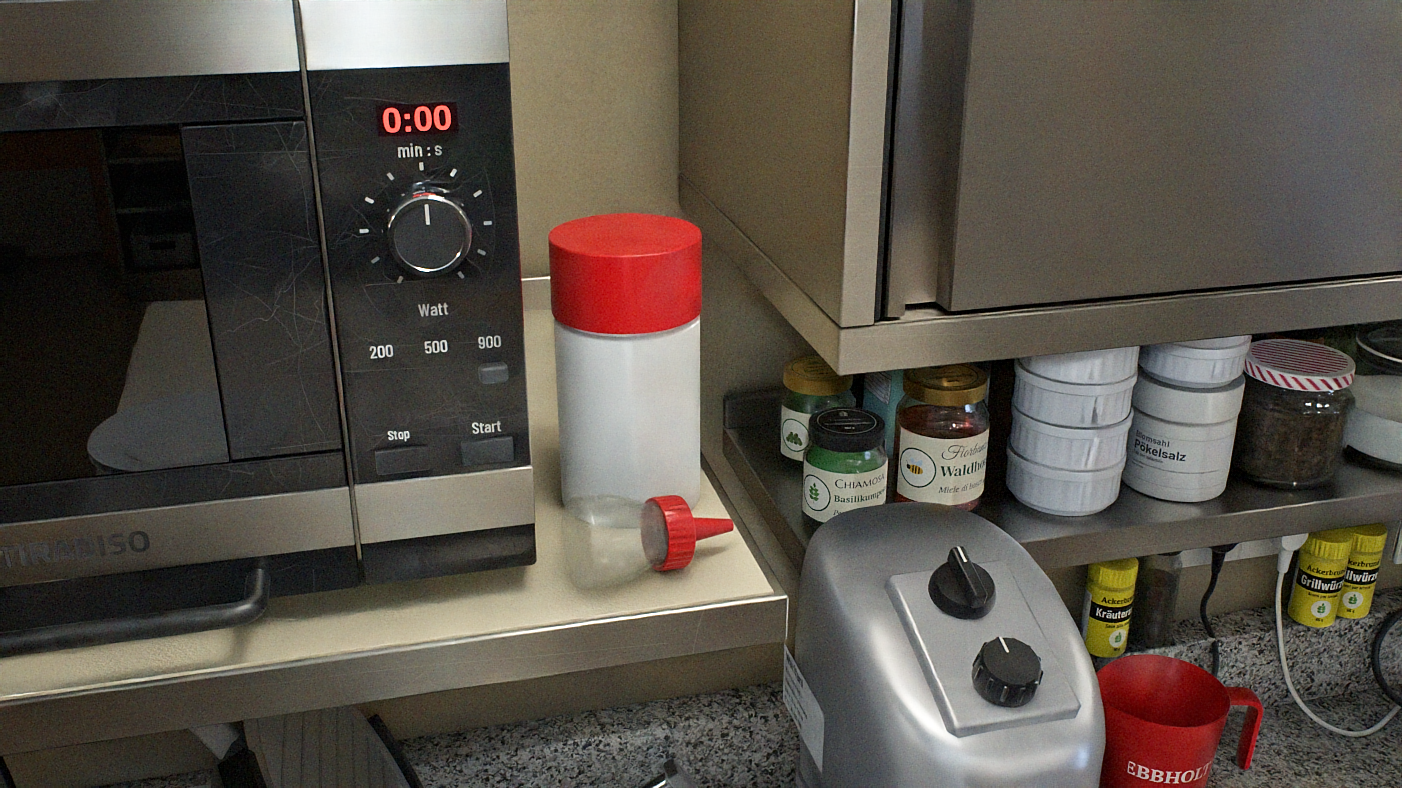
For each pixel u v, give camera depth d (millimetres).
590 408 746
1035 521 1056
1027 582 846
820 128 768
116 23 552
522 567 733
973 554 868
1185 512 1069
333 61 578
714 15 966
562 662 690
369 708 1252
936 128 760
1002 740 757
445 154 608
